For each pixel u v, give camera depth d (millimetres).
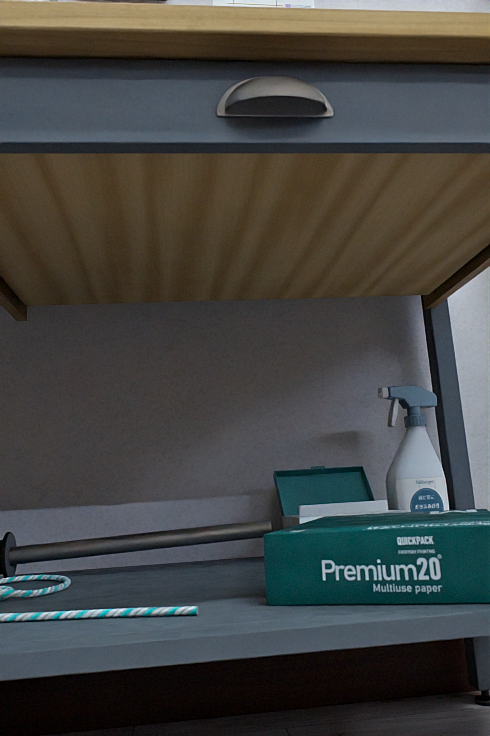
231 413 1078
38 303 950
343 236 768
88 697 951
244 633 452
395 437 1099
